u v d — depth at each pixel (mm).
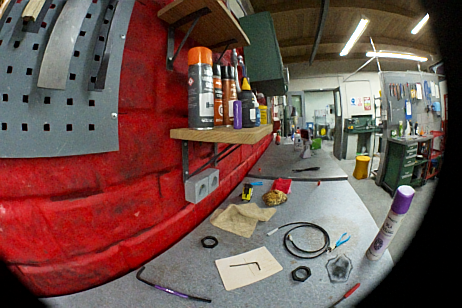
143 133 296
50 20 102
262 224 364
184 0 258
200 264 222
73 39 122
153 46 322
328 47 2567
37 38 92
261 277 151
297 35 2455
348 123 2488
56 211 113
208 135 281
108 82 207
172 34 359
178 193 367
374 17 807
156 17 321
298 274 120
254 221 376
